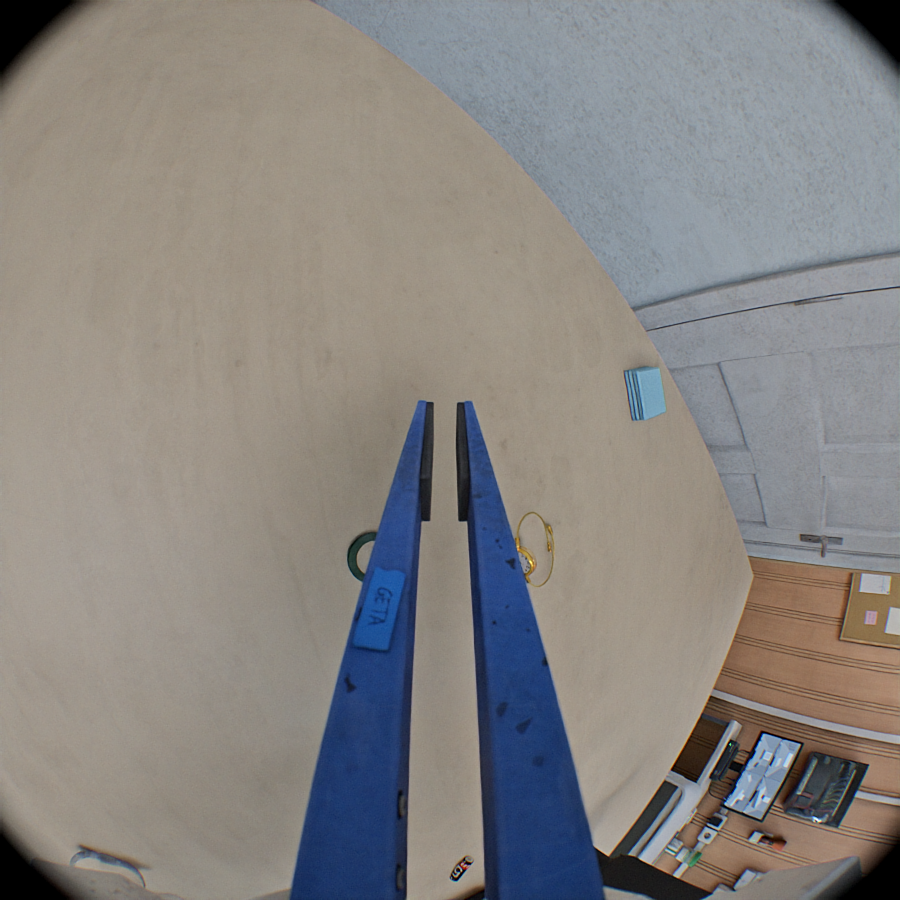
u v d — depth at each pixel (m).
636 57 0.261
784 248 0.358
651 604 0.469
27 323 0.125
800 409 0.548
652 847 0.594
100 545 0.160
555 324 0.357
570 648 0.375
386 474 0.266
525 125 0.442
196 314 0.194
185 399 0.193
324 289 0.239
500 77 0.379
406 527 0.062
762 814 0.755
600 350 0.395
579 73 0.323
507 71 0.365
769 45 0.137
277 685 0.218
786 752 0.911
